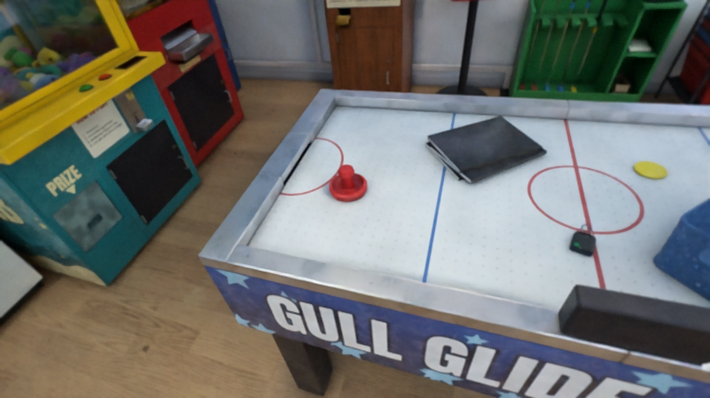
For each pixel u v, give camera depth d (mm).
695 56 2056
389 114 1143
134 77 1530
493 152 899
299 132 1060
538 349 582
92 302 1673
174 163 1992
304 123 1094
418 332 670
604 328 504
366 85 2545
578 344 540
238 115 2719
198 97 2284
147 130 1789
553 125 1000
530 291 641
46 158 1364
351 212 839
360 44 2359
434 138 972
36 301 1714
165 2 1956
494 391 737
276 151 999
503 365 653
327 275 674
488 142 931
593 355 546
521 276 665
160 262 1808
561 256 687
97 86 1417
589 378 593
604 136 939
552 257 688
